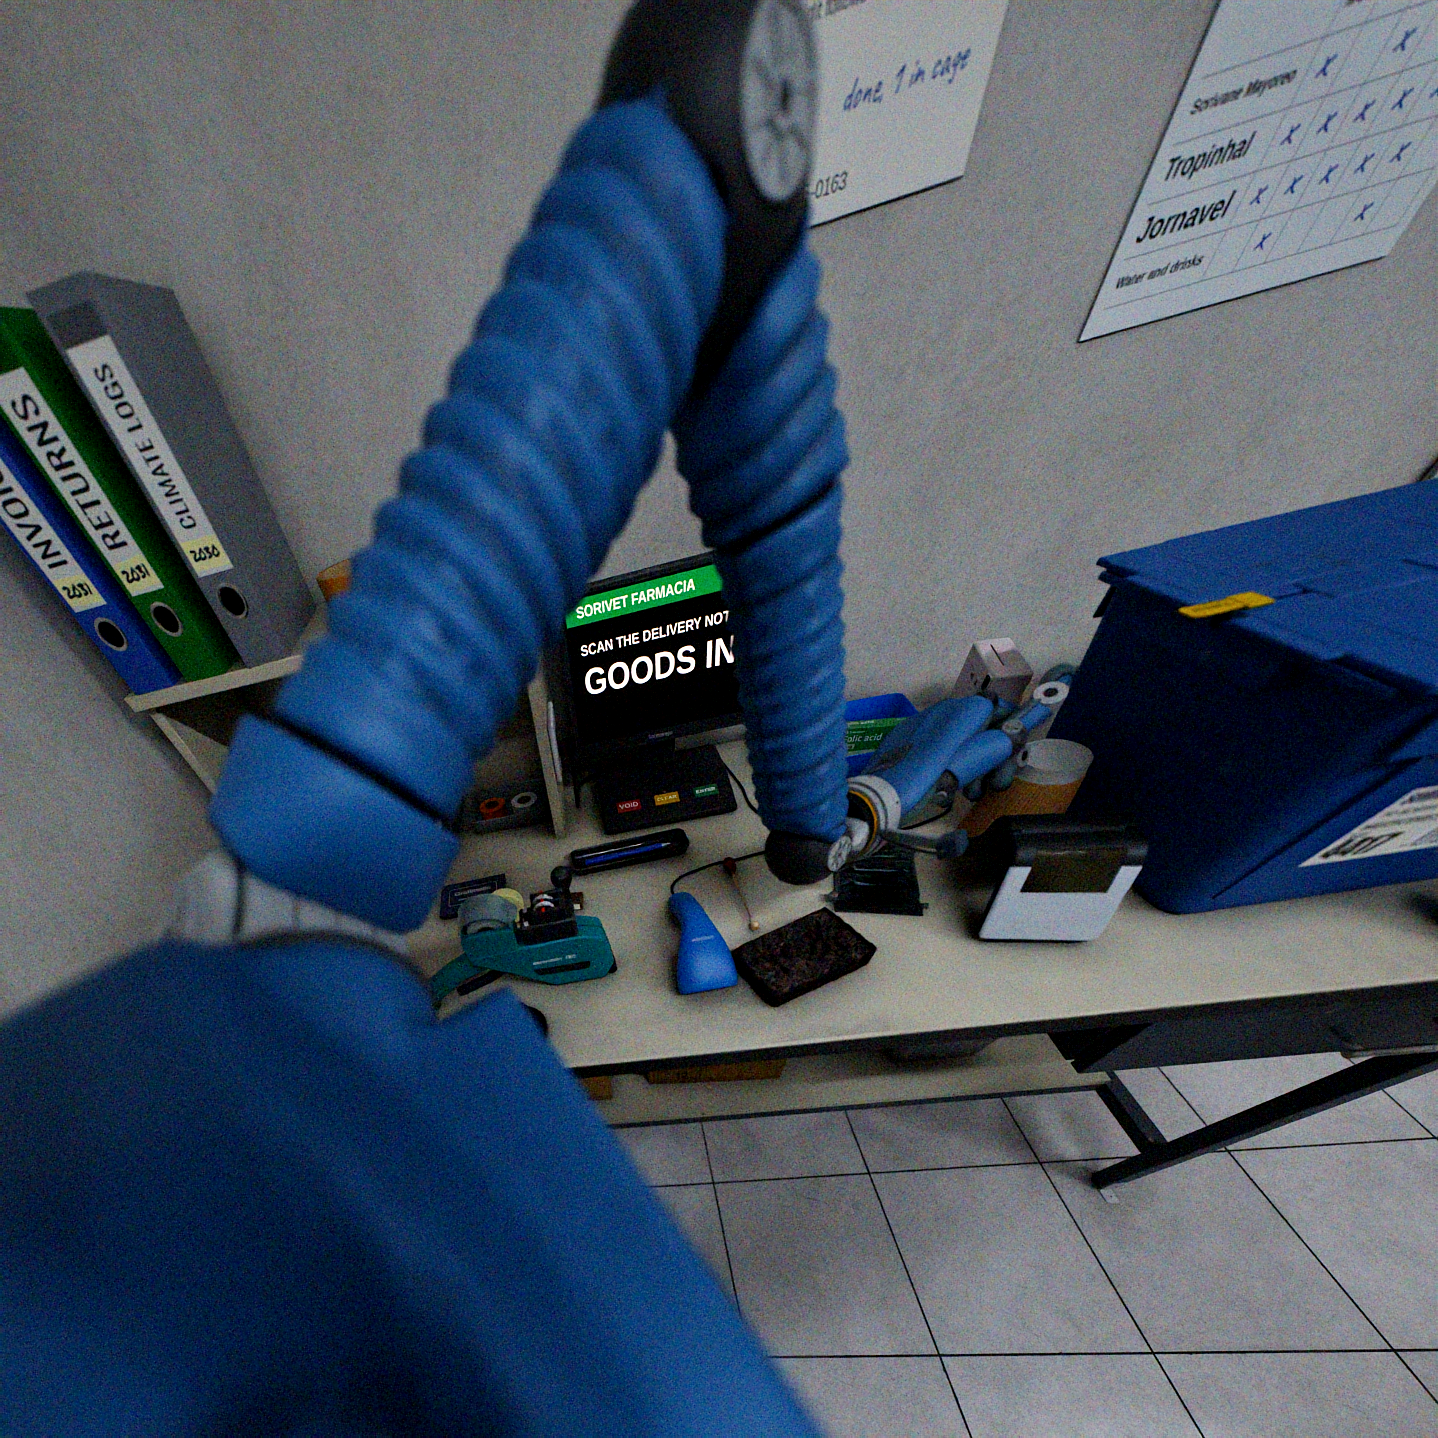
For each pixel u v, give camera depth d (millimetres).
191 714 730
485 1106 206
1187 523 691
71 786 615
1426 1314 954
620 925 703
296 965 210
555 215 207
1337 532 467
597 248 200
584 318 206
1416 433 625
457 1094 211
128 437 468
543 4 422
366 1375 110
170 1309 105
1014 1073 1148
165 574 553
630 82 197
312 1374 112
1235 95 454
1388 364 581
